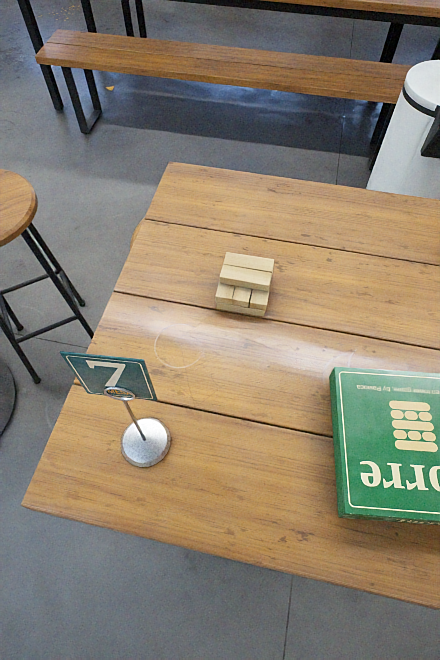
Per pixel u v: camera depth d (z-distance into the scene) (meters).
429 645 1.279
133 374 0.365
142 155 2.485
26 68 2.987
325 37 3.212
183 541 0.486
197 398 0.577
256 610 1.326
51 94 2.630
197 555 1.405
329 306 0.656
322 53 3.089
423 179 1.822
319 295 0.667
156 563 1.393
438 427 0.509
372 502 0.465
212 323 0.640
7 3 3.517
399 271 0.692
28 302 1.939
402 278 0.684
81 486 0.518
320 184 0.801
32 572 1.380
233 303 0.635
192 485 0.518
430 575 0.468
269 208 0.768
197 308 0.654
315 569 0.471
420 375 0.545
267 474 0.525
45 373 1.752
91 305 1.930
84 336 1.845
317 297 0.665
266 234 0.735
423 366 0.602
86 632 1.297
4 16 3.396
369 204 0.773
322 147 2.522
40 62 2.227
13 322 1.809
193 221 0.751
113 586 1.360
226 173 0.818
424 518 0.457
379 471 0.482
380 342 0.622
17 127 2.629
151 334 0.630
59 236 2.151
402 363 0.604
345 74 2.118
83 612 1.324
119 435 0.551
